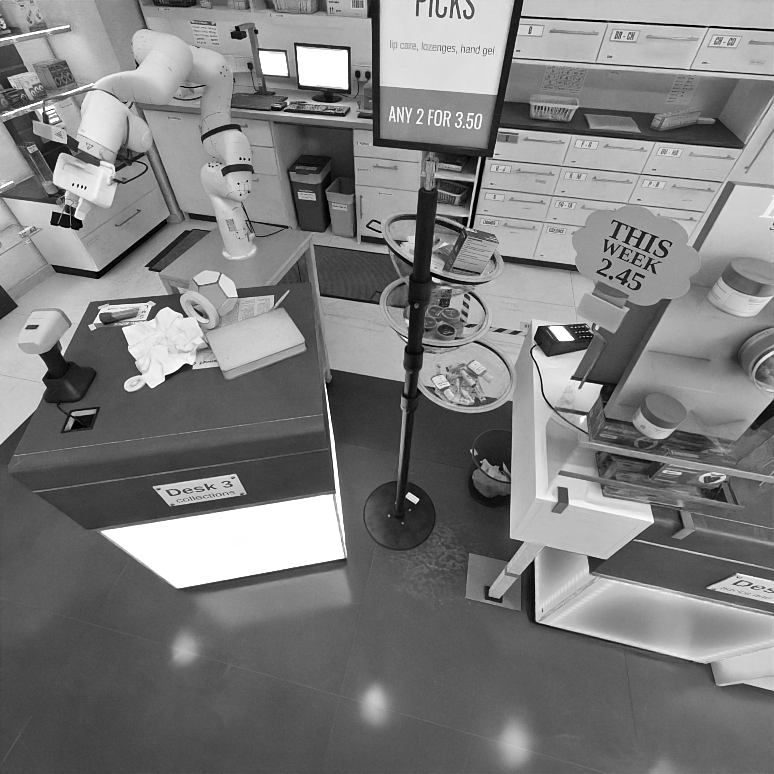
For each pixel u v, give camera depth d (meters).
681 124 2.515
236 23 2.977
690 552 0.858
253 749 1.307
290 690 1.410
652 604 1.140
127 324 1.175
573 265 3.174
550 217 2.877
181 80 1.024
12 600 1.581
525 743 1.328
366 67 2.952
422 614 1.574
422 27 0.584
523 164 2.667
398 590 1.630
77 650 1.476
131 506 1.047
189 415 0.961
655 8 2.025
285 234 1.625
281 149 3.073
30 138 2.679
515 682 1.436
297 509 1.252
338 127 2.822
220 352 1.055
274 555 1.495
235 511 1.188
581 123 2.546
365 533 1.782
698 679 1.451
